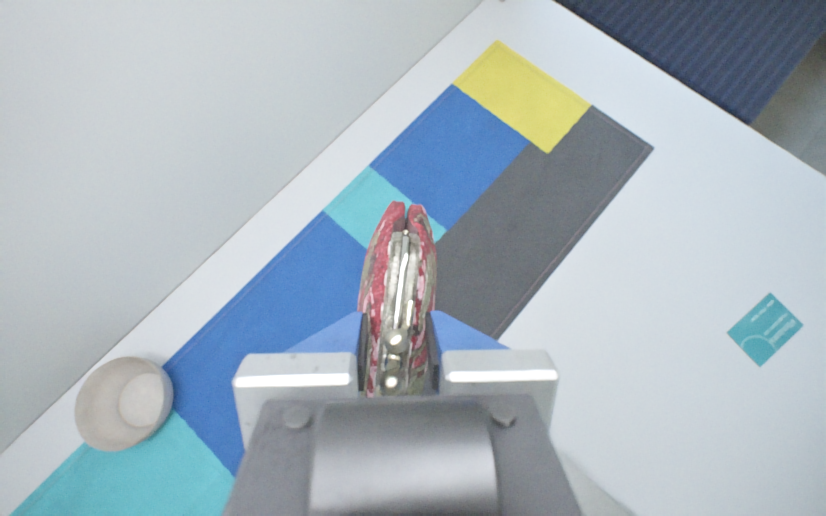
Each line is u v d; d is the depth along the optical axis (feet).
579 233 1.876
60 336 1.472
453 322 0.482
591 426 1.649
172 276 1.747
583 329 1.757
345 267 1.840
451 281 1.818
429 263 0.555
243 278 1.833
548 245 1.861
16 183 1.013
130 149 1.194
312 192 1.948
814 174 1.951
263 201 1.904
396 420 0.253
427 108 2.069
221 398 1.689
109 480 1.607
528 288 1.806
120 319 1.669
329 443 0.238
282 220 1.909
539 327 1.761
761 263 1.832
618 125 2.032
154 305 1.784
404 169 1.974
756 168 1.963
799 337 1.740
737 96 4.284
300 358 0.368
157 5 0.993
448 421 0.253
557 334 1.752
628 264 1.836
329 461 0.231
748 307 1.777
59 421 1.672
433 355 0.441
